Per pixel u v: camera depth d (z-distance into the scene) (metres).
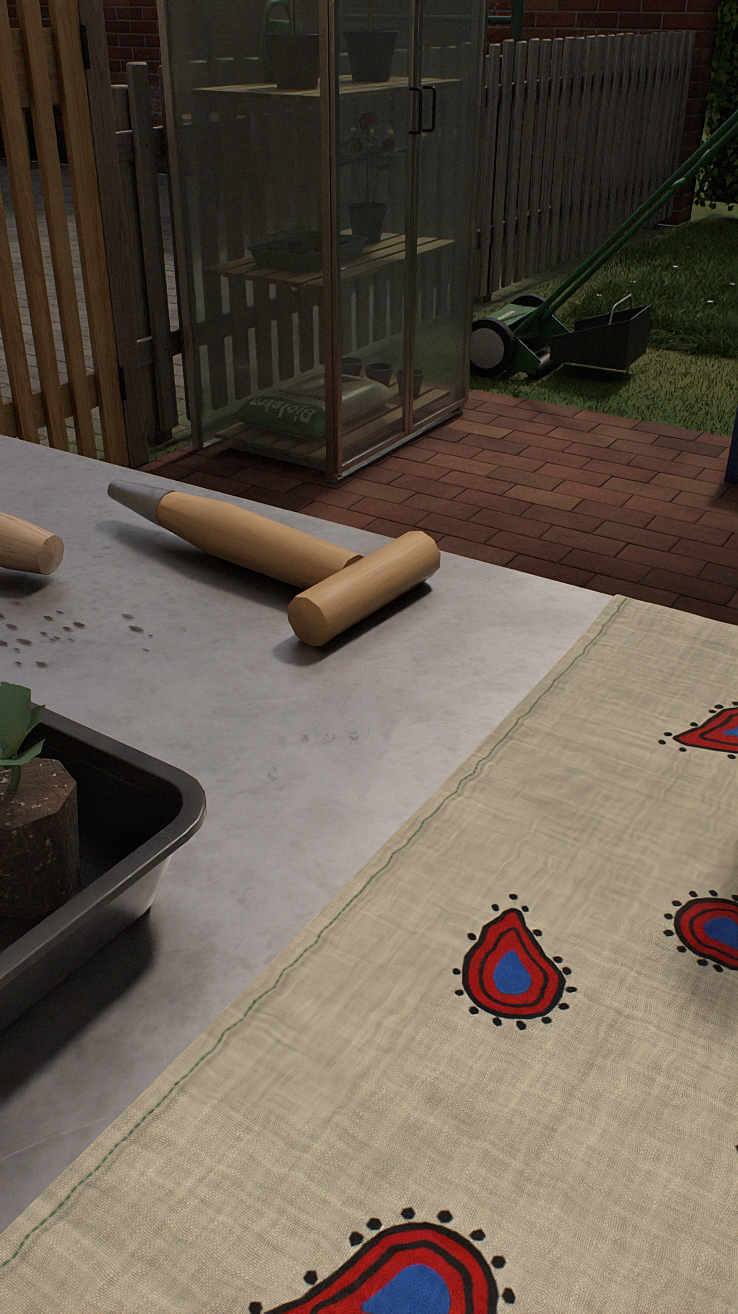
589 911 0.411
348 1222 0.306
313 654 0.572
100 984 0.381
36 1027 0.365
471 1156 0.324
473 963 0.388
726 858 0.436
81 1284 0.291
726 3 6.028
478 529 2.799
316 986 0.379
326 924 0.404
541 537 2.761
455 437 3.384
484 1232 0.304
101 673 0.555
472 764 0.489
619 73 5.296
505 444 3.334
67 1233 0.303
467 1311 0.286
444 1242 0.301
